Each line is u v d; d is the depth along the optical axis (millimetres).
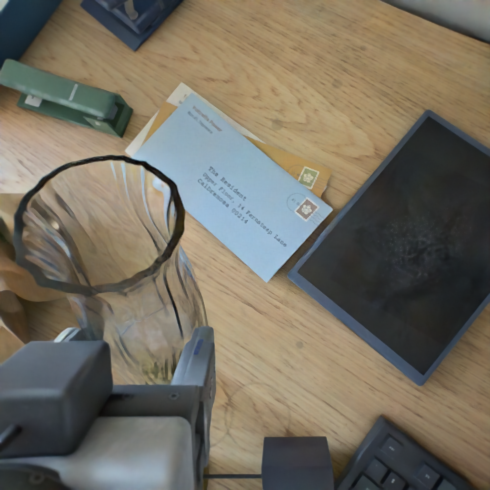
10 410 113
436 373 397
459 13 456
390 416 396
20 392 114
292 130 455
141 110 481
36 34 510
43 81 440
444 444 386
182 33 491
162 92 482
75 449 118
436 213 413
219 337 427
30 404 113
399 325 400
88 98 436
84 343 143
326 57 465
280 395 410
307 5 479
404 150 428
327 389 406
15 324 407
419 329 397
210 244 444
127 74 491
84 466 112
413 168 423
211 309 432
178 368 187
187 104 464
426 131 428
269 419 408
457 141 423
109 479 109
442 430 388
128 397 146
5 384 117
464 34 475
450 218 411
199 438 157
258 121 462
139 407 140
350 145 445
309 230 424
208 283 437
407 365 393
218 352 424
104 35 503
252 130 461
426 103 443
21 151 490
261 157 446
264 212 435
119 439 123
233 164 449
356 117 449
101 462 114
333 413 402
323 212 426
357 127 447
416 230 413
